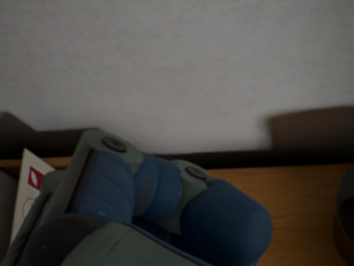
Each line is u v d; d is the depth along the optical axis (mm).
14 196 511
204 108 465
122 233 61
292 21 350
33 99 460
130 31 368
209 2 337
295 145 528
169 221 99
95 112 479
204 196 97
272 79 418
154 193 94
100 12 349
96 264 57
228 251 94
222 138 519
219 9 343
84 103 464
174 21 356
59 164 490
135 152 96
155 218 97
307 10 339
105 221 68
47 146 551
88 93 448
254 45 378
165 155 561
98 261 57
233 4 337
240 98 447
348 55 383
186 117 482
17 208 427
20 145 551
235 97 446
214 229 94
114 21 358
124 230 62
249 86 429
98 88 440
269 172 520
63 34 372
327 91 431
